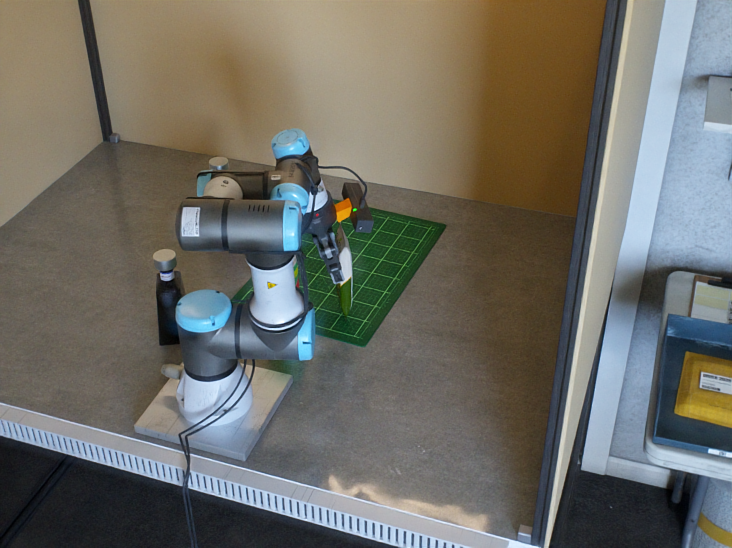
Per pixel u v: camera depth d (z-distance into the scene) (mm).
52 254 2069
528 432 1623
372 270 2001
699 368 1977
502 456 1580
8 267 2032
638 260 2332
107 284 1978
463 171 2192
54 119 2271
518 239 2091
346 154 2275
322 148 2288
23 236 2127
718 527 2373
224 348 1546
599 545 2557
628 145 1461
